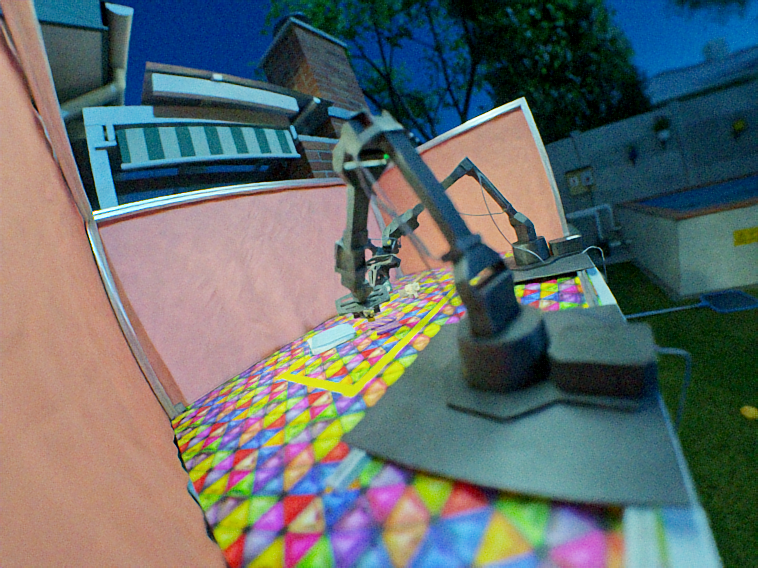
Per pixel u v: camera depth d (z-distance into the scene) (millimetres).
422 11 5943
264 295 1020
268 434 429
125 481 131
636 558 79
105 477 102
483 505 186
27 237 127
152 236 695
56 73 481
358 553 176
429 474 247
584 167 2836
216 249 876
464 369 353
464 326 349
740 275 997
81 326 204
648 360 163
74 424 102
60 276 184
